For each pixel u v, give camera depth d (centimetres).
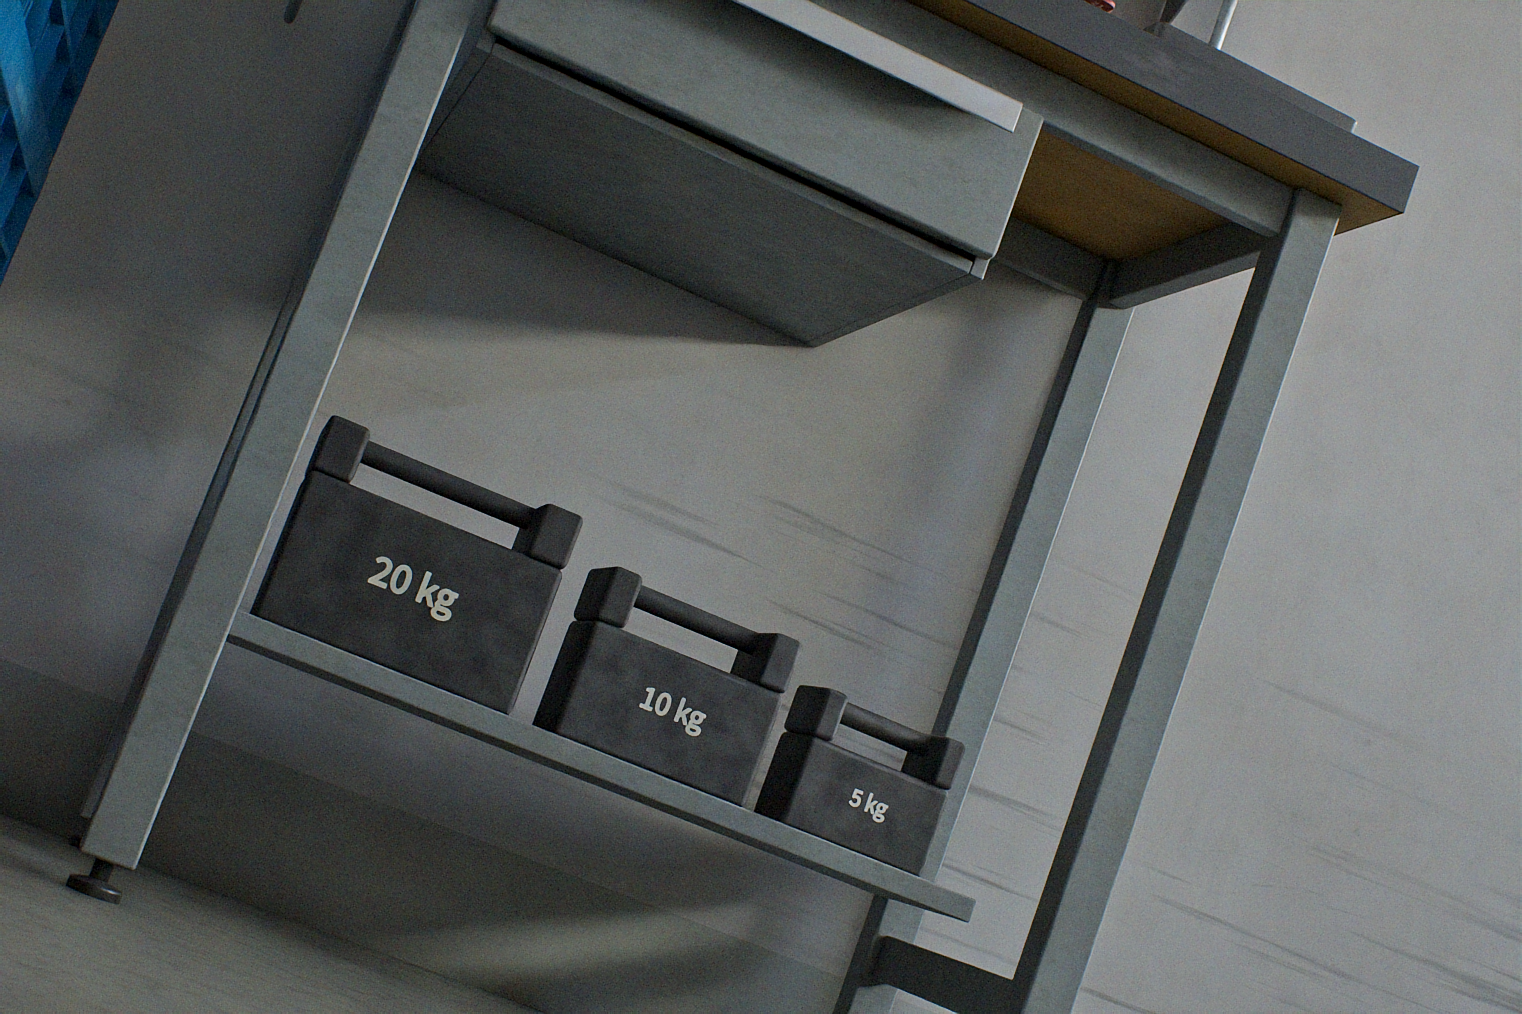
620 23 181.6
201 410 218.2
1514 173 254.4
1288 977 243.4
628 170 197.5
